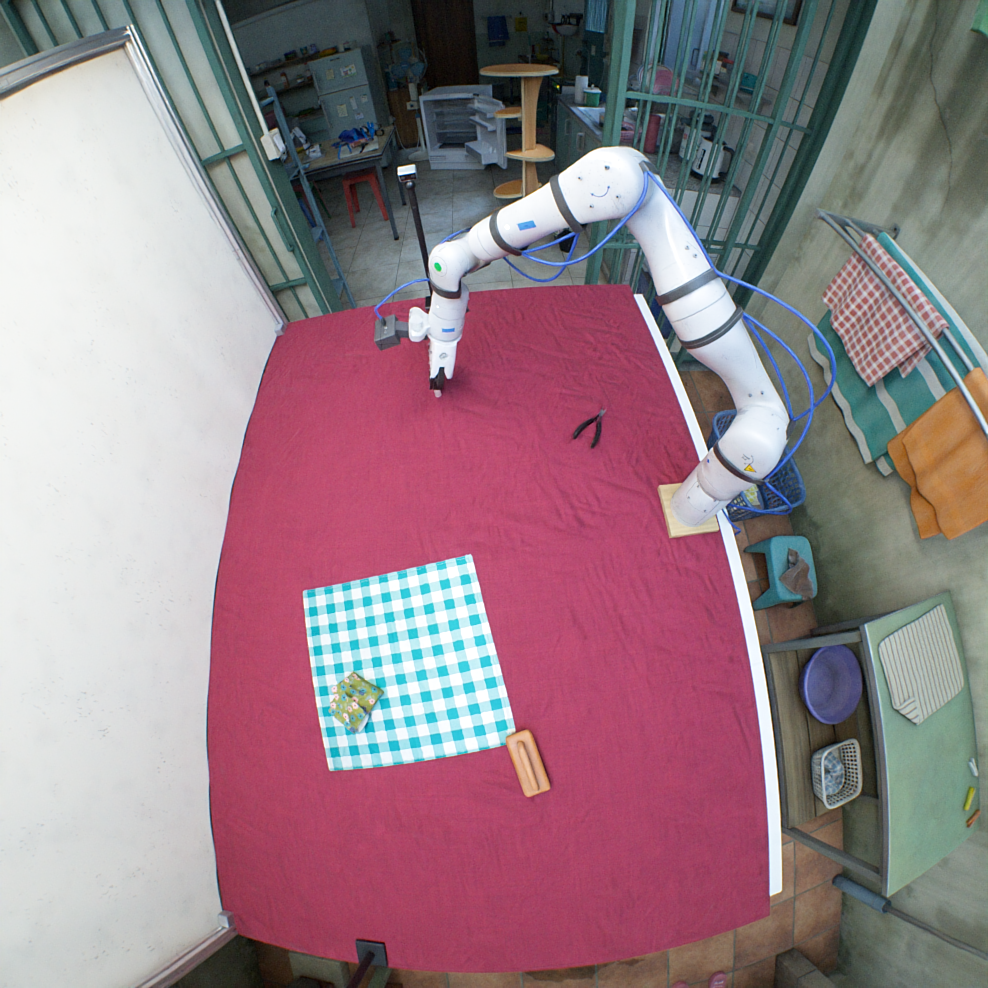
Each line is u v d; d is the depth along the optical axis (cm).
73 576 39.9
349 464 88.1
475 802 57.3
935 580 78.1
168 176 54.4
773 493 155.8
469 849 53.3
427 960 42.0
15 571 29.6
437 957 42.4
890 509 98.3
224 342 84.3
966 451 53.7
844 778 88.3
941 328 55.7
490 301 110.0
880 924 53.7
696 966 77.1
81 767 31.4
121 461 52.3
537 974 83.1
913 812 47.8
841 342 102.9
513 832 54.5
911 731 57.9
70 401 40.8
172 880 37.0
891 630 70.3
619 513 79.8
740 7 83.2
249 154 79.6
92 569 44.0
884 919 53.5
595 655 68.1
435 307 68.7
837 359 105.2
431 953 42.8
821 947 68.0
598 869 50.1
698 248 40.7
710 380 195.1
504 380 96.2
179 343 67.9
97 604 43.7
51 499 37.3
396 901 48.2
